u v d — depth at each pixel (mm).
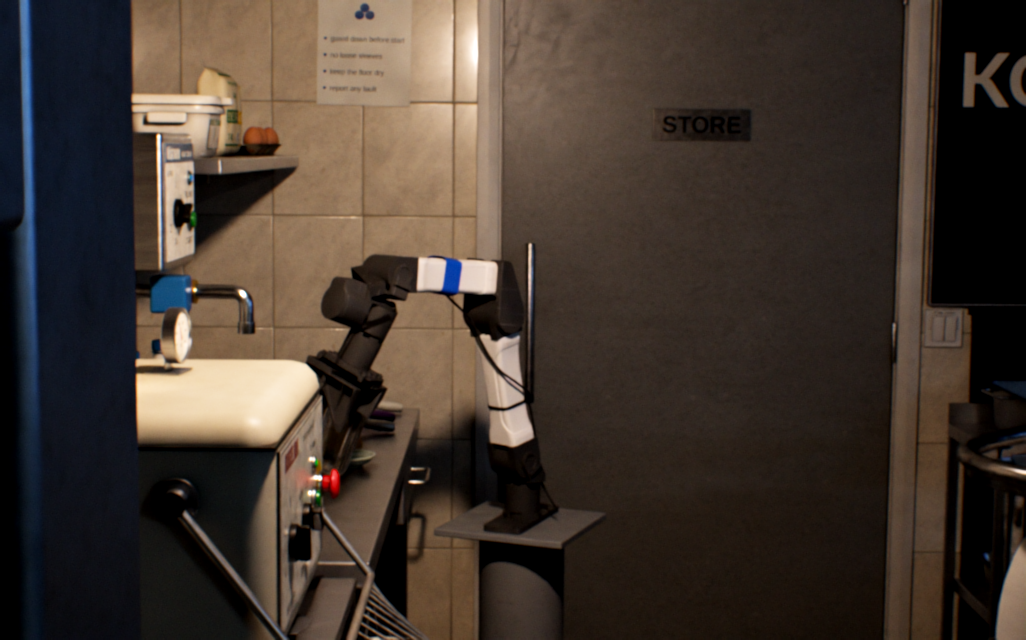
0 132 285
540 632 2738
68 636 332
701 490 3621
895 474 3605
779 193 3551
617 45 3516
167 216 2251
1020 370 3582
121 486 377
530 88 3526
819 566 3640
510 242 3562
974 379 3583
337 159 3540
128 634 386
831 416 3604
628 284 3572
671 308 3578
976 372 3581
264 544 1641
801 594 3647
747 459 3614
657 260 3566
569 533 2696
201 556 1631
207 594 1635
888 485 3623
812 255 3566
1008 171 3522
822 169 3545
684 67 3521
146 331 3580
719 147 3540
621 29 3513
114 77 367
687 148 3540
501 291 2640
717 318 3580
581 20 3510
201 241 3559
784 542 3634
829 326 3582
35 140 306
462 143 3536
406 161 3541
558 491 3621
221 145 2906
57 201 321
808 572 3642
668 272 3569
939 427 3605
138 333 3580
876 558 3639
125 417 381
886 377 3595
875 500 3624
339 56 3513
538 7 3507
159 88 3523
